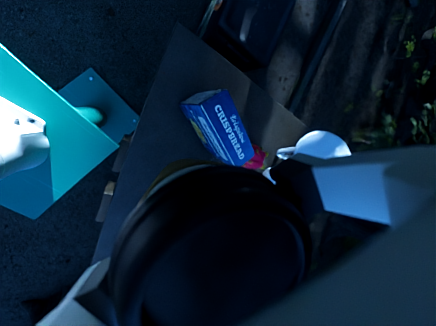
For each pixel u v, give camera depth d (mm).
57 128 384
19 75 320
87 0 805
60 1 755
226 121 262
